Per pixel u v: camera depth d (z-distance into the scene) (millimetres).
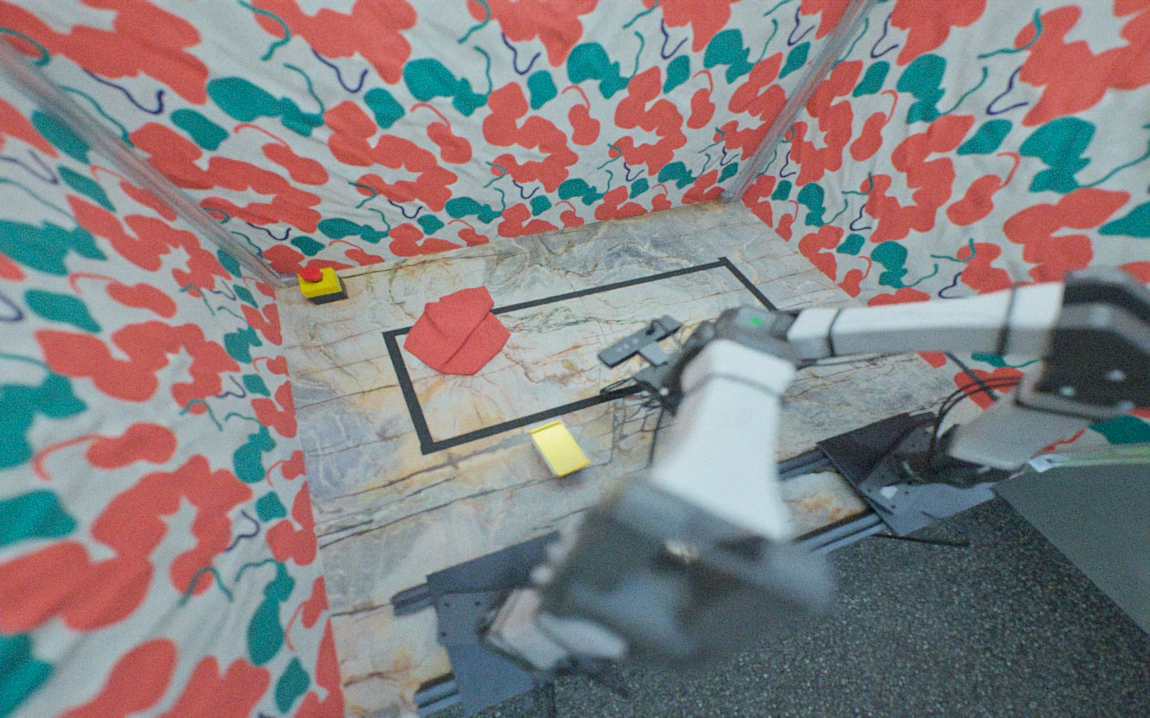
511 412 646
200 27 401
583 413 649
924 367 719
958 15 509
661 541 151
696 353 331
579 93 594
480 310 722
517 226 840
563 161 709
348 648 473
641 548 155
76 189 405
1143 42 401
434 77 512
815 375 702
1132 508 1110
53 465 275
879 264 730
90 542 275
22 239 326
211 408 452
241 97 469
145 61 413
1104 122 443
